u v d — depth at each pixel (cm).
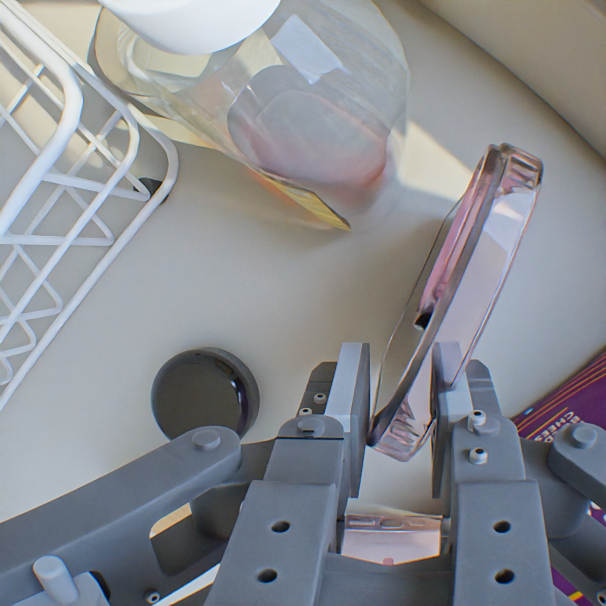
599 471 6.1
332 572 5.7
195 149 27.9
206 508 8.6
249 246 26.9
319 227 25.9
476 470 7.1
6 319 22.0
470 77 23.8
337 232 25.6
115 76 26.3
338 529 8.7
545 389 22.2
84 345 29.6
